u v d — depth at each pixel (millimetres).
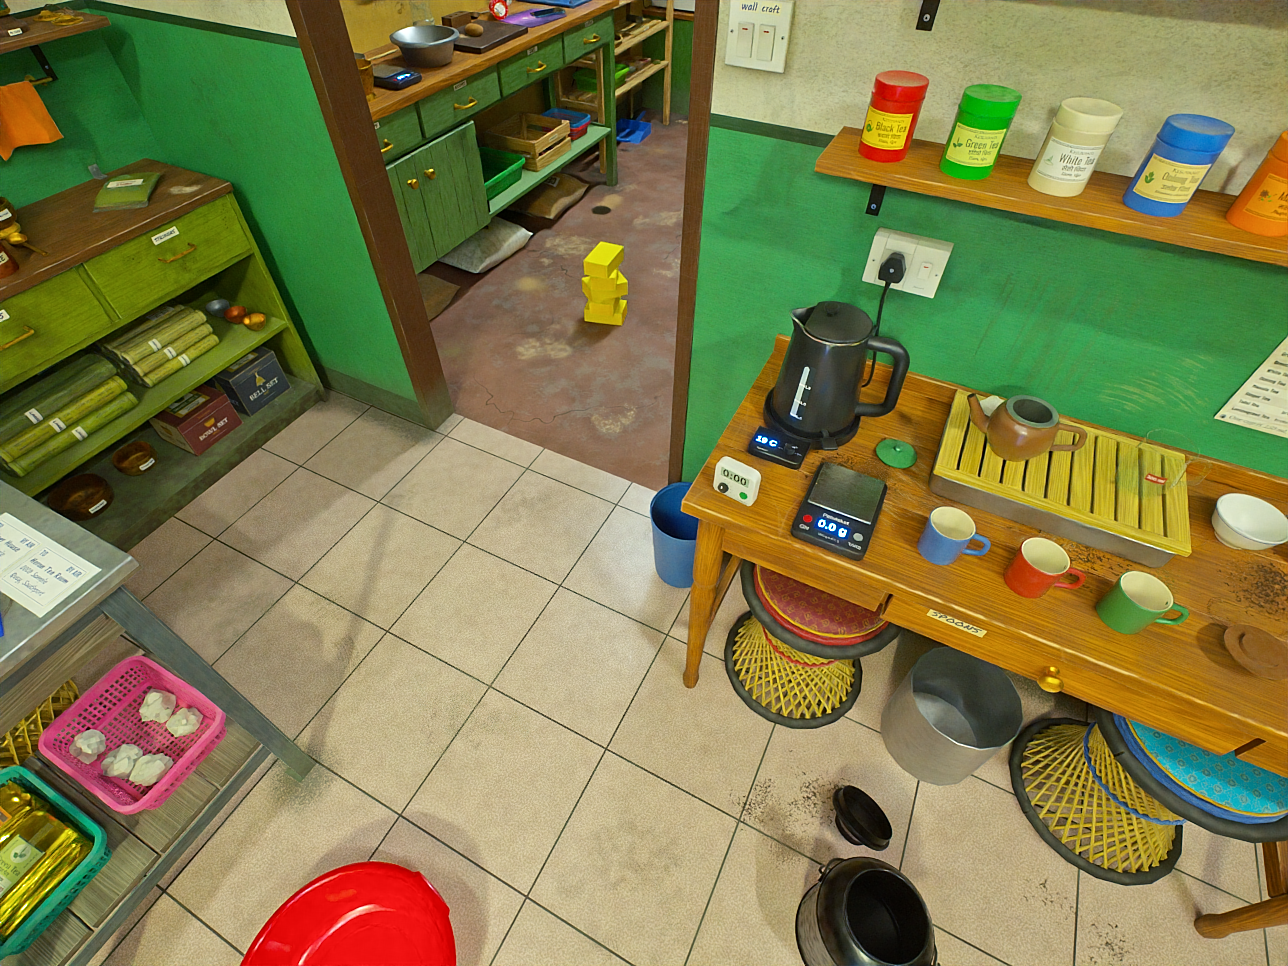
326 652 1712
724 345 1440
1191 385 1054
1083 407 1160
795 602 1318
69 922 1125
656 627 1762
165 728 1348
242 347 2022
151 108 1816
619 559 1911
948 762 1390
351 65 1508
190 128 1796
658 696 1632
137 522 1902
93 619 930
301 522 2003
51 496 1877
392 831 1426
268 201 1852
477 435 2261
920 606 1034
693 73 1082
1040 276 1050
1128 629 918
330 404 2369
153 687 1407
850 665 1644
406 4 2497
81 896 1150
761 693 1588
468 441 2241
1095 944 1291
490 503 2055
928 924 1085
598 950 1284
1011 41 873
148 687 1409
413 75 2163
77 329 1590
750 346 1409
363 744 1552
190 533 1974
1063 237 998
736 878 1367
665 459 2184
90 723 1335
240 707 1242
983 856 1395
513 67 2516
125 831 1220
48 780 1281
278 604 1809
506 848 1404
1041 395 1181
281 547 1939
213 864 1383
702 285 1362
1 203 1576
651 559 1911
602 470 2150
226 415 2119
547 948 1286
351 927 1307
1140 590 936
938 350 1215
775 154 1114
